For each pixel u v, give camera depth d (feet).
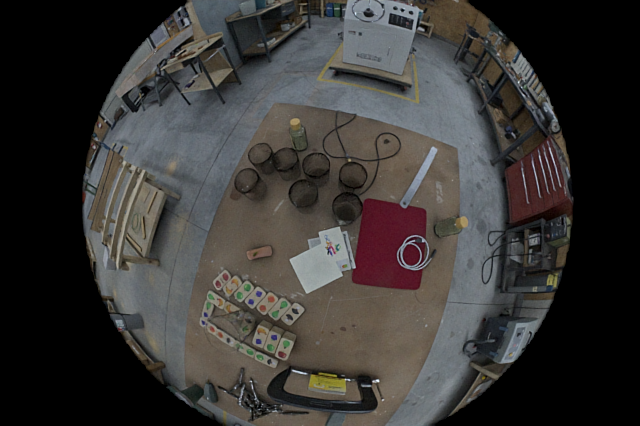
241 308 1.560
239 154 5.239
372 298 1.598
